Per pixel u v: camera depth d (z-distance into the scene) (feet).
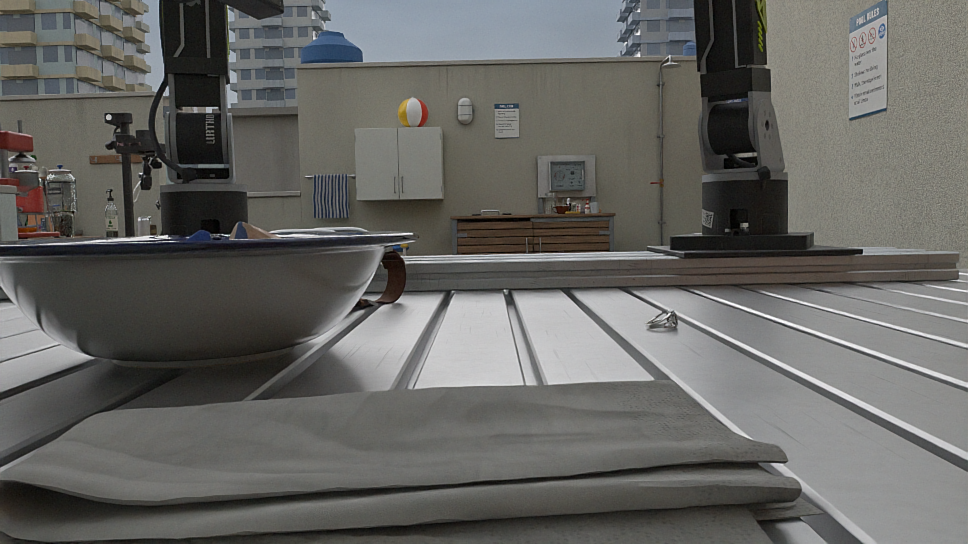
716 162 2.933
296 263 1.222
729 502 0.591
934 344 1.397
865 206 13.057
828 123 14.422
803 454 0.776
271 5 1.963
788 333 1.566
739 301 2.164
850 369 1.192
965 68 10.170
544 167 22.105
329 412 0.808
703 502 0.588
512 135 22.180
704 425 0.799
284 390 1.127
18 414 1.006
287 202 22.346
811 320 1.749
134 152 13.067
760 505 0.624
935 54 10.859
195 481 0.618
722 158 2.972
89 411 1.027
